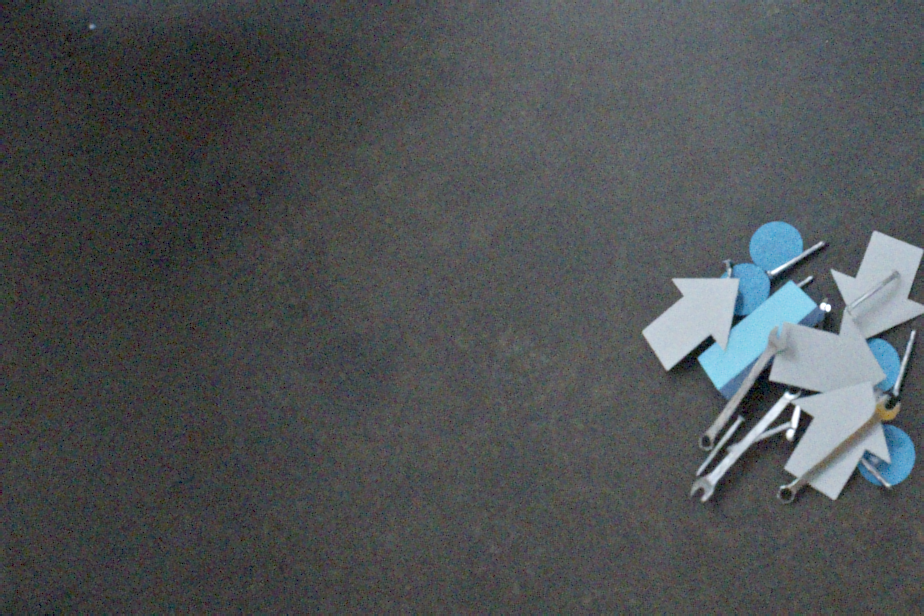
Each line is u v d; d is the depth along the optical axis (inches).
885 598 26.94
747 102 36.09
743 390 28.90
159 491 28.04
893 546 27.75
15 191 34.93
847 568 27.42
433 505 28.23
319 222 33.71
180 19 40.04
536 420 29.77
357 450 29.10
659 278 32.37
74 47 39.57
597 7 38.87
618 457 29.18
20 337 31.06
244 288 32.25
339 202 34.16
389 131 35.86
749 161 34.73
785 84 36.50
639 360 30.85
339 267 32.69
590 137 35.41
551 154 35.06
